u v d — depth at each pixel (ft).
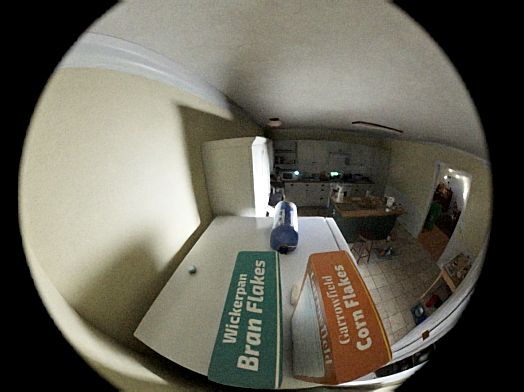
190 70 1.598
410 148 7.687
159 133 1.574
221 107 3.556
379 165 11.789
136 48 0.570
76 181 0.536
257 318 0.373
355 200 8.893
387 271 5.696
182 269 1.628
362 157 12.687
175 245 1.959
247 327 0.341
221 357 0.232
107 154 0.859
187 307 1.113
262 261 0.636
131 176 1.207
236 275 0.564
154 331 0.743
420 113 1.821
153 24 0.372
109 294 0.685
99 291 0.580
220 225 2.670
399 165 9.746
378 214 6.921
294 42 1.070
